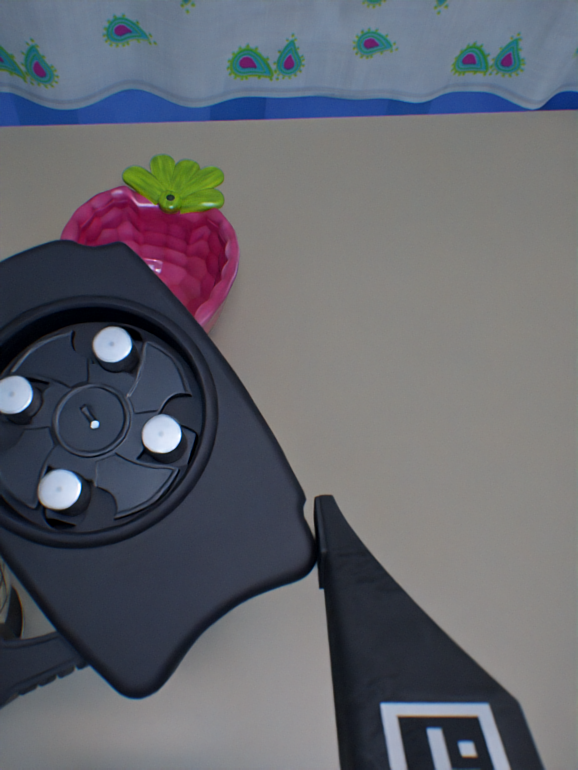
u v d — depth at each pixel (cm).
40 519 16.1
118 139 53.3
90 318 17.4
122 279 17.1
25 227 48.1
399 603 13.2
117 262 17.2
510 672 37.6
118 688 14.4
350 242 51.2
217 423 16.1
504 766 10.1
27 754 32.9
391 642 12.2
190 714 34.6
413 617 12.8
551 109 184.6
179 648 14.6
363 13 52.2
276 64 55.1
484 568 40.3
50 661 15.3
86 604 14.8
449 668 11.7
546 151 59.0
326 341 46.6
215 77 54.3
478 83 61.0
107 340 16.5
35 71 51.2
